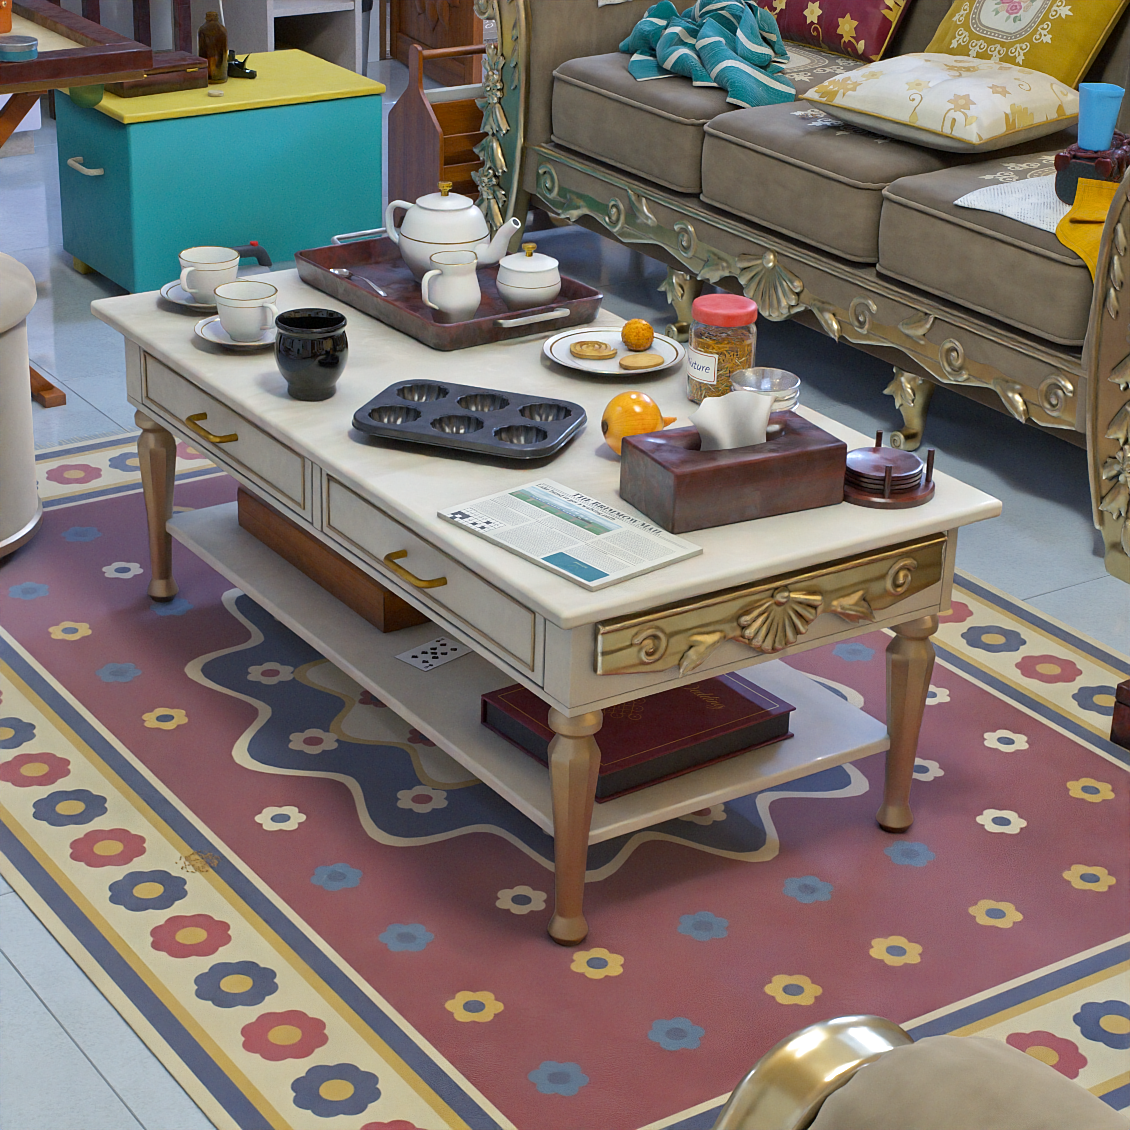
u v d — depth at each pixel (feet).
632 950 9.044
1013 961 9.052
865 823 9.958
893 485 9.193
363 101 16.075
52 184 18.509
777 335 15.717
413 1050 8.429
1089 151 12.642
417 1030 8.538
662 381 10.410
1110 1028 8.674
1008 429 14.259
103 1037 8.473
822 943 9.126
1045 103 13.792
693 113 14.725
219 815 9.863
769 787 9.442
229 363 10.458
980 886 9.533
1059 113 13.879
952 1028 8.645
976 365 12.988
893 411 14.481
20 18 14.244
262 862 9.539
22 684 10.871
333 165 16.121
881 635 11.600
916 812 10.053
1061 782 10.324
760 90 14.967
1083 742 10.662
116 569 12.036
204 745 10.401
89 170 15.622
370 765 10.283
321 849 9.643
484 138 17.171
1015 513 13.084
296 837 9.722
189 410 10.785
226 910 9.213
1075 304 12.331
